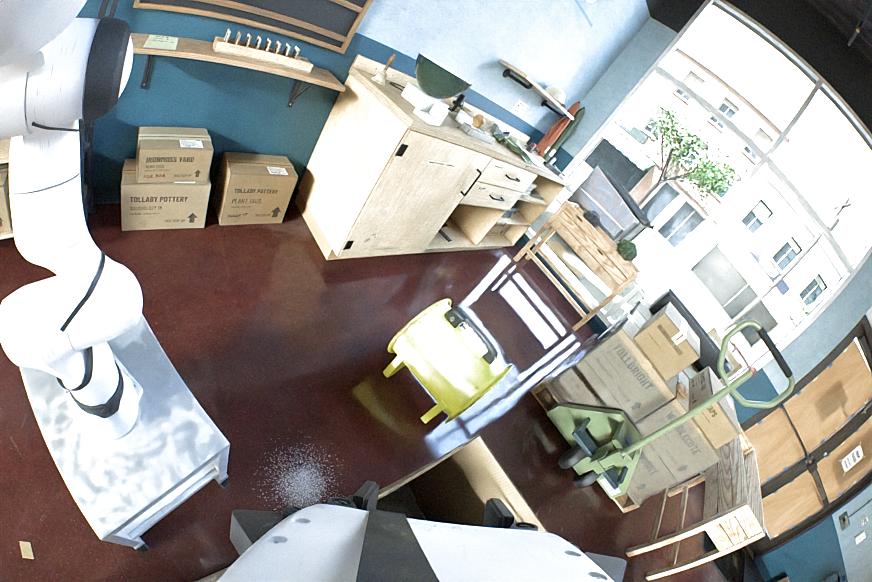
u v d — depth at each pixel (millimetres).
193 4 761
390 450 1228
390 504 841
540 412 1876
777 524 1847
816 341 1746
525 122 2691
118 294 319
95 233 985
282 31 1085
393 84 1615
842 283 1552
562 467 1588
